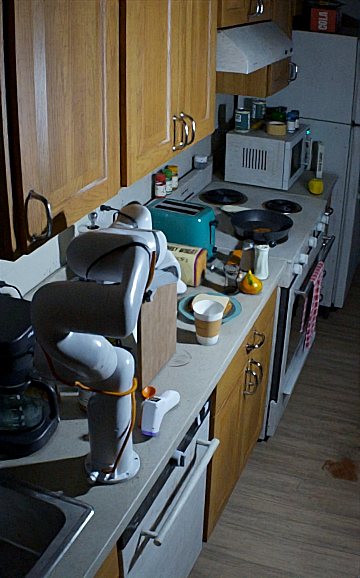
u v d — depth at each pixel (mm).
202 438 1909
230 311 2095
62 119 1376
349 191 3509
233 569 2271
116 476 1425
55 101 1333
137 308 1068
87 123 1480
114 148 1632
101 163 1600
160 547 1726
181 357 1877
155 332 1730
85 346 1108
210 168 3226
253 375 2248
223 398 2028
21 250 1360
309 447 2890
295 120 3184
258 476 2725
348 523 2464
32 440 1476
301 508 2550
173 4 1777
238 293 2229
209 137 3324
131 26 1571
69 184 1466
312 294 2857
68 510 1335
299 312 3253
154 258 1134
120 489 1402
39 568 1188
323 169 3513
